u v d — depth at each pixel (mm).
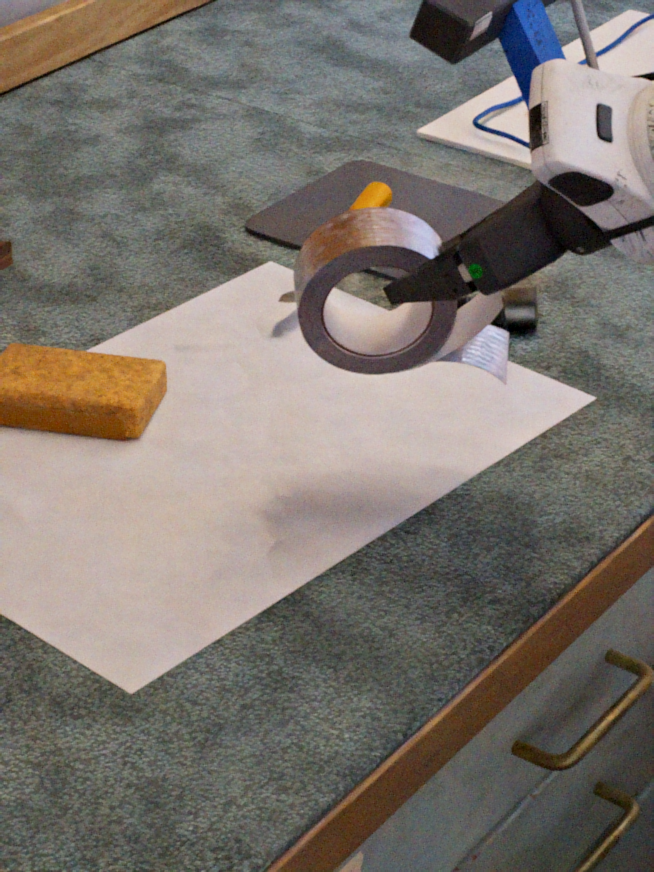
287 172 1686
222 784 1053
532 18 1098
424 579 1205
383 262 1179
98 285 1518
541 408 1367
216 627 1164
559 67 1057
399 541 1238
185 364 1417
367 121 1775
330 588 1197
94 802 1042
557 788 1311
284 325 1464
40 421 1339
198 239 1582
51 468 1305
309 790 1049
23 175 1682
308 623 1169
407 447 1326
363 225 1188
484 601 1186
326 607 1181
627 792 1419
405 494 1279
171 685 1121
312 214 1608
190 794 1047
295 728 1091
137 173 1685
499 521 1256
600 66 1866
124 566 1214
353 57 1901
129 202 1638
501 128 1747
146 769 1063
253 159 1708
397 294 1183
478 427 1346
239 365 1416
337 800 1048
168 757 1071
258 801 1042
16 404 1336
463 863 1234
